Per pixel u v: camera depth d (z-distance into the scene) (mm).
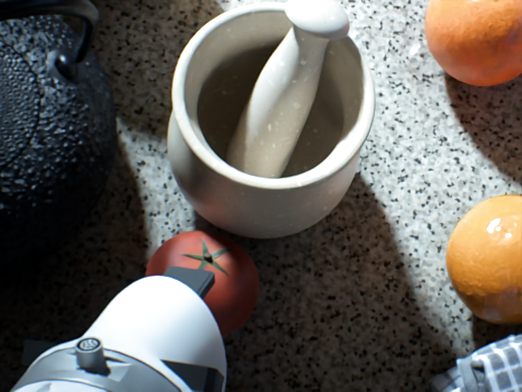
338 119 833
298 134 795
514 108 910
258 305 835
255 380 818
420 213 873
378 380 829
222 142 832
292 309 837
